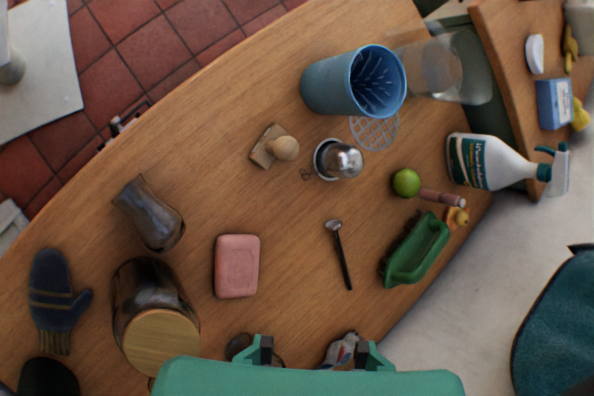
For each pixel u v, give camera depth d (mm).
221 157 497
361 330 678
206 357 537
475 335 595
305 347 623
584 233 581
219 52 1195
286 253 570
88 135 1043
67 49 936
